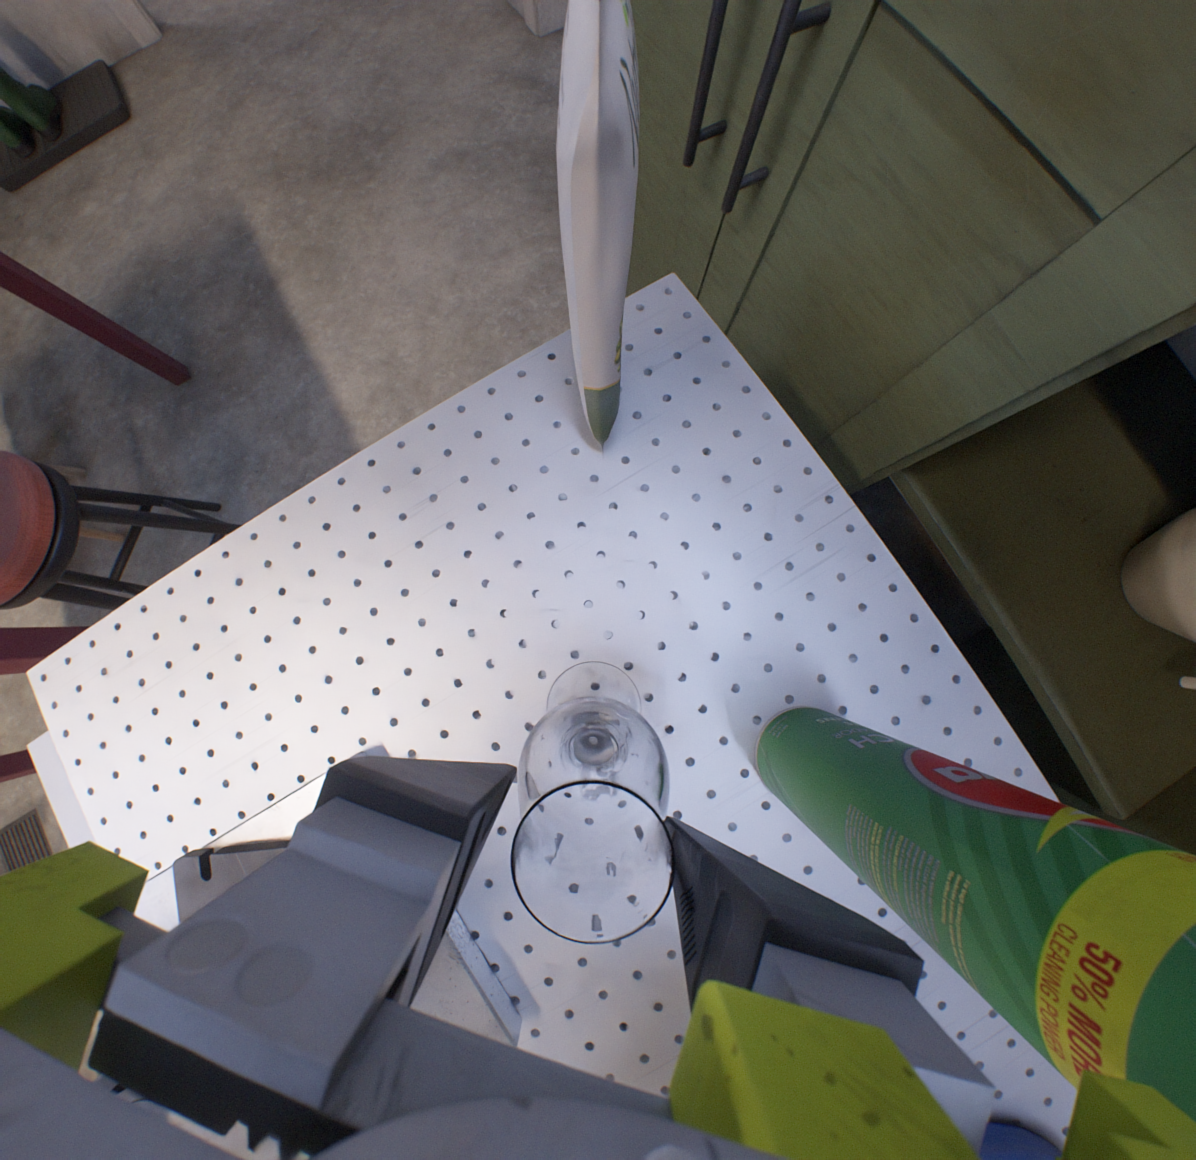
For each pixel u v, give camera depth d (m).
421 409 1.019
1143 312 0.174
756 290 0.403
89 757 0.234
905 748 0.144
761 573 0.230
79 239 1.135
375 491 0.244
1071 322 0.201
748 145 0.276
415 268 1.065
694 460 0.238
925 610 0.224
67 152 1.165
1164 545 0.358
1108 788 0.392
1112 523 0.420
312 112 1.145
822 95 0.243
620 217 0.098
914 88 0.206
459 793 0.063
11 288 0.690
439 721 0.228
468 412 0.247
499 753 0.225
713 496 0.236
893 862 0.113
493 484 0.242
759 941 0.052
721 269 0.421
